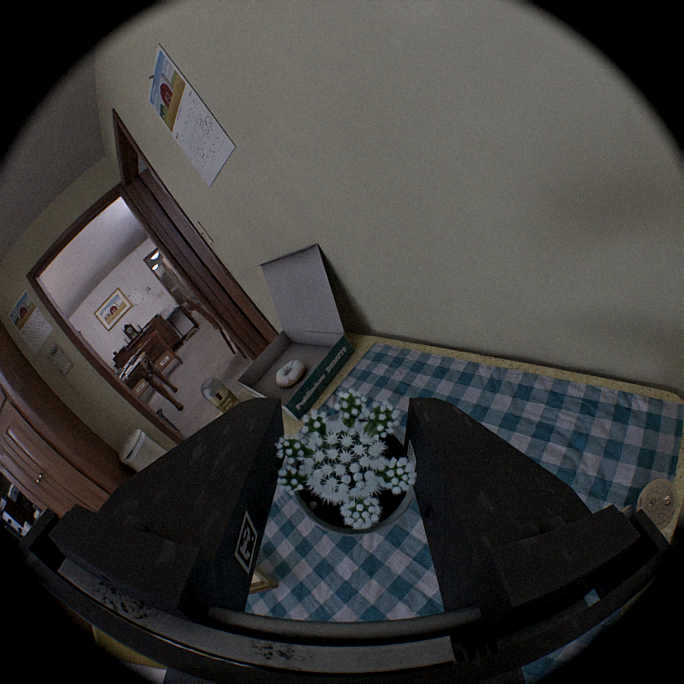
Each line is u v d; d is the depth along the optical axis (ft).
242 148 1.657
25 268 3.630
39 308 4.103
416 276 1.621
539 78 0.450
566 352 1.193
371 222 1.525
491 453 0.230
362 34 0.640
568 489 0.166
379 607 0.835
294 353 2.876
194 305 9.175
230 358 11.186
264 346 7.870
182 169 2.468
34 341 4.071
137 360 9.478
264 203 2.052
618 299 0.790
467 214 1.092
